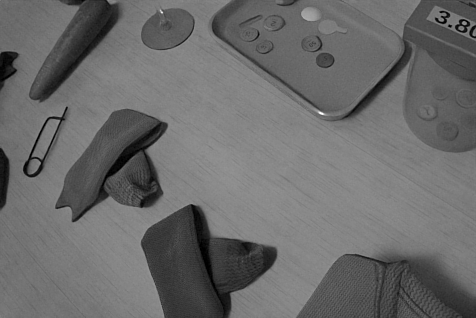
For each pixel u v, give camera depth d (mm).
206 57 545
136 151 476
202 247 423
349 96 510
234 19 568
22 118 502
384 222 443
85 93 520
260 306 402
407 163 475
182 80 529
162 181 464
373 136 491
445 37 353
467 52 347
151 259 405
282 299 406
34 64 544
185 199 454
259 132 494
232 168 472
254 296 407
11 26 580
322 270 420
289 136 491
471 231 438
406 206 451
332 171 471
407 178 467
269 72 525
